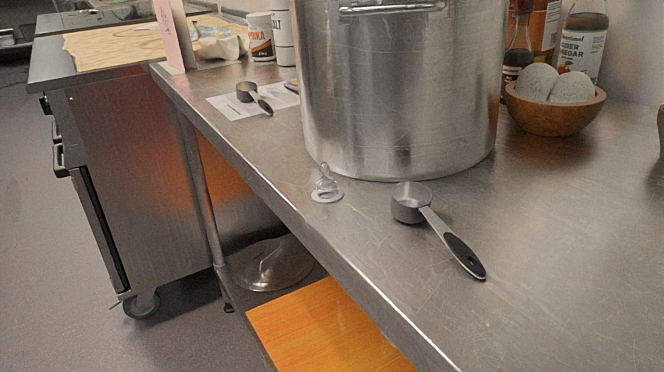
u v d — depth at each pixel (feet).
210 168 4.939
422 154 1.754
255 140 2.340
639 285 1.224
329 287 4.673
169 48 3.864
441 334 1.125
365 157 1.797
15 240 7.255
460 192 1.724
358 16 1.549
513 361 1.041
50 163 9.930
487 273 1.310
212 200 5.094
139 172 4.580
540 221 1.518
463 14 1.550
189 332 5.220
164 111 4.477
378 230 1.542
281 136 2.361
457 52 1.603
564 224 1.493
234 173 5.103
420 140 1.726
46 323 5.532
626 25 2.372
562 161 1.883
